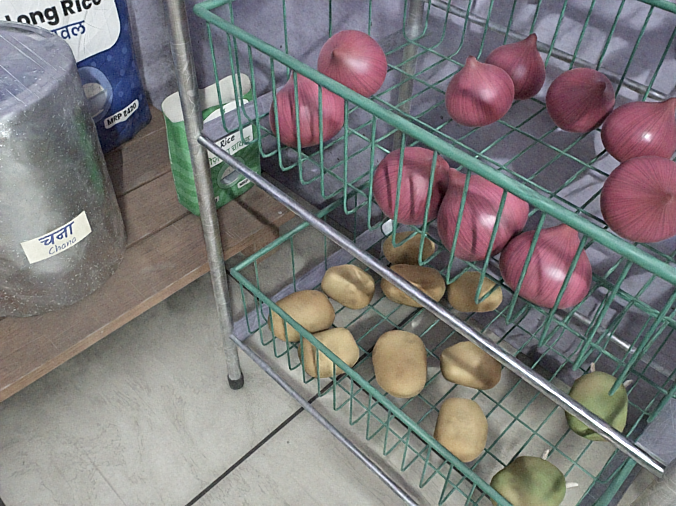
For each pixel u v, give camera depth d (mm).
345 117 383
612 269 419
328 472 730
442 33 630
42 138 643
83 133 702
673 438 336
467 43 664
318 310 683
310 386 810
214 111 821
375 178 425
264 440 755
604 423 345
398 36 646
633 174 407
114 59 932
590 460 750
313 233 1009
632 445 337
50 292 762
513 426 779
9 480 712
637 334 698
